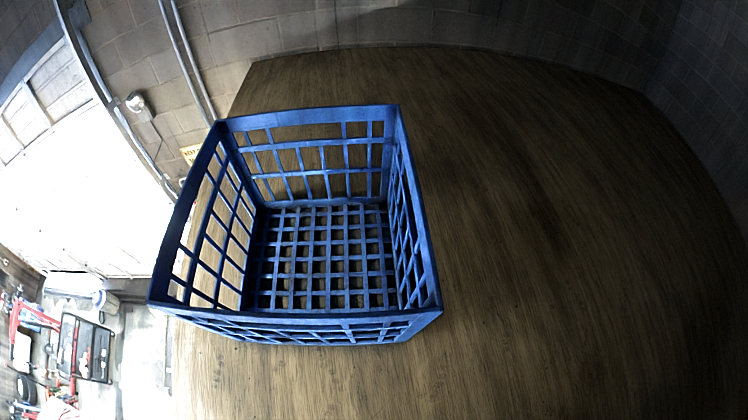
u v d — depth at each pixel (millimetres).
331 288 515
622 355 371
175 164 1632
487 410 363
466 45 1270
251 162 724
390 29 1166
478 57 1230
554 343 425
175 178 1747
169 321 2002
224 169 432
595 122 943
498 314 476
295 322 232
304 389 396
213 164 725
